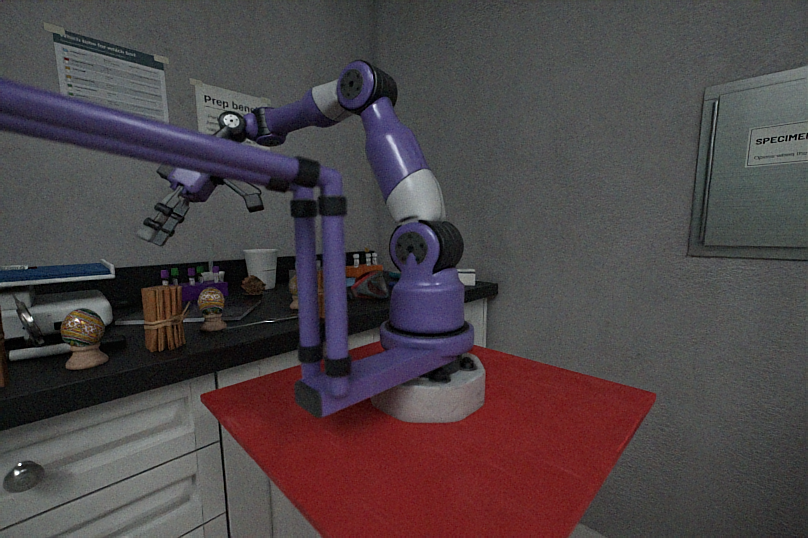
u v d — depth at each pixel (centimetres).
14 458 43.0
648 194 87.8
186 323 68.9
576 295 102.1
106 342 54.3
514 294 115.3
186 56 100.2
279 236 124.9
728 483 83.0
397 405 40.3
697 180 80.7
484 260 121.7
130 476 51.6
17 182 79.3
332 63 133.9
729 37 75.2
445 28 122.7
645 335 91.3
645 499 95.3
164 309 53.2
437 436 37.2
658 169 85.9
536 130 105.0
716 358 82.1
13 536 43.1
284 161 24.7
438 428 38.7
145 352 52.8
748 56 73.5
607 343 97.7
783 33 69.9
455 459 33.5
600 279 97.3
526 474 31.4
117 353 52.5
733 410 81.0
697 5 78.1
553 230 104.6
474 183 121.3
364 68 42.5
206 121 105.1
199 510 58.5
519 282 113.7
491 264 120.0
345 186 143.2
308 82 127.6
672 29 81.4
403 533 25.4
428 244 39.9
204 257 108.2
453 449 35.0
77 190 86.5
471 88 118.3
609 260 95.3
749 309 77.4
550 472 31.6
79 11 83.9
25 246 81.1
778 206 71.5
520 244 112.1
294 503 29.2
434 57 127.1
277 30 117.9
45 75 80.9
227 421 40.5
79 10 83.9
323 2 129.0
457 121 123.3
